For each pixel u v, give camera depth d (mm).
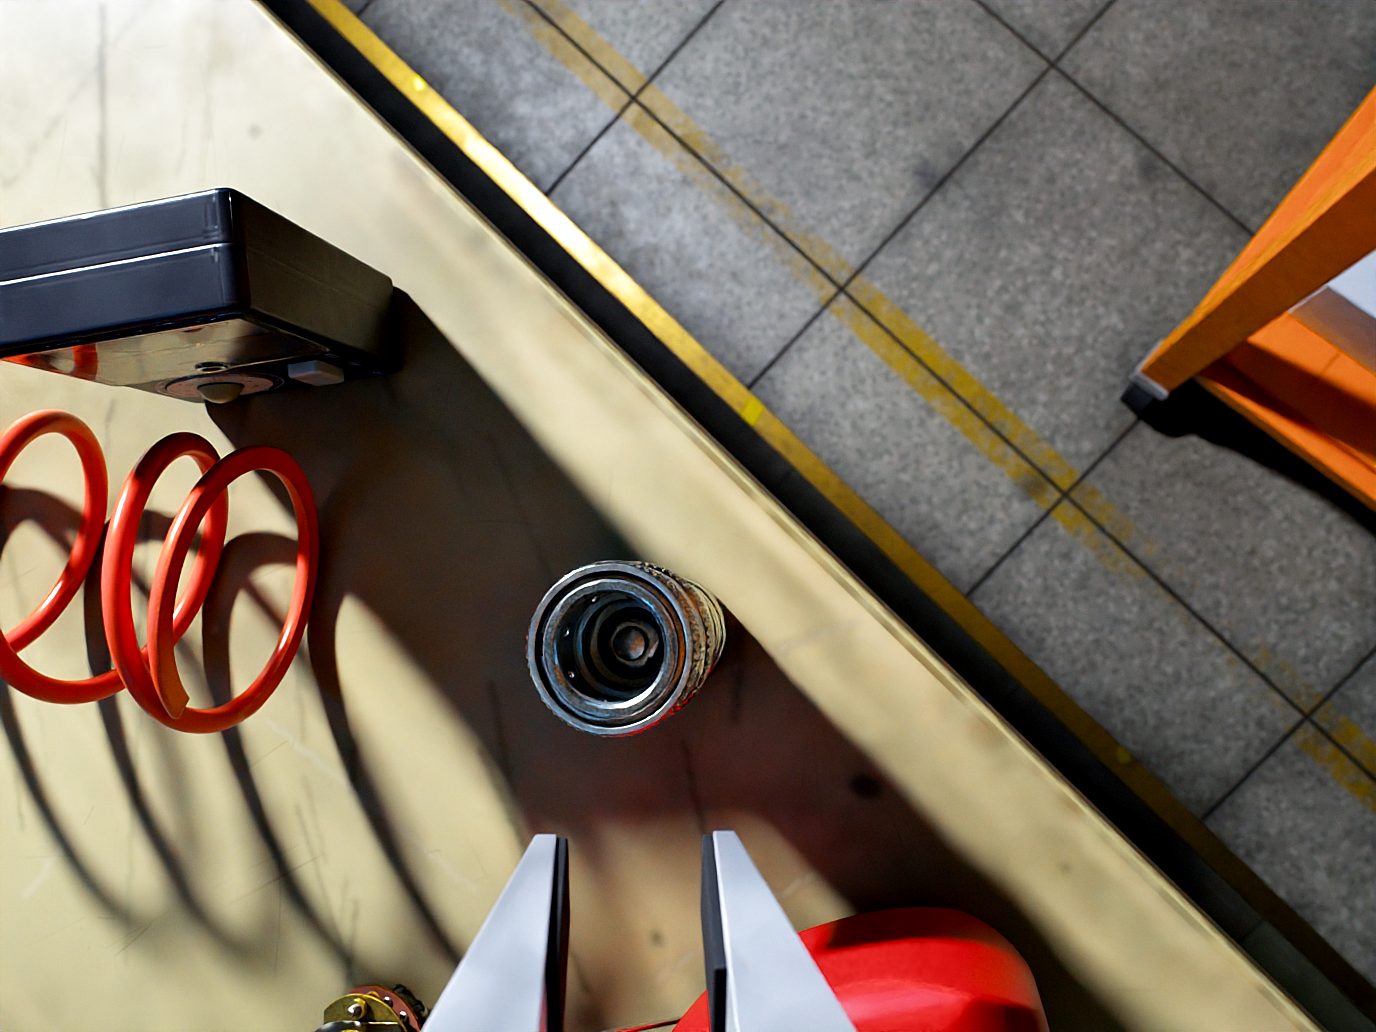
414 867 355
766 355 1276
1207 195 1210
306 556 357
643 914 344
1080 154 1233
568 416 354
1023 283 1236
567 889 208
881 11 1273
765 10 1294
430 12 1357
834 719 337
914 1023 255
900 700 335
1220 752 1184
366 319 340
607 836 346
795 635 340
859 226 1266
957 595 1231
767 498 344
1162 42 1225
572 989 346
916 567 1239
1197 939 319
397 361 358
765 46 1292
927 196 1256
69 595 370
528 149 1331
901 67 1267
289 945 361
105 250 280
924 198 1257
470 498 358
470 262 361
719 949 187
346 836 359
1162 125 1221
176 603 372
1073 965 324
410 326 364
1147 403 1155
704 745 343
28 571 381
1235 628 1187
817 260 1272
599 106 1319
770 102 1288
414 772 357
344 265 330
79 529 372
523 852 350
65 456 380
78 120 385
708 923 196
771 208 1283
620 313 1305
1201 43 1218
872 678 336
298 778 363
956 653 1230
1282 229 1002
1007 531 1227
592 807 347
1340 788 1164
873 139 1268
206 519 361
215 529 362
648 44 1314
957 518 1236
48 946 373
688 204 1298
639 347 1299
